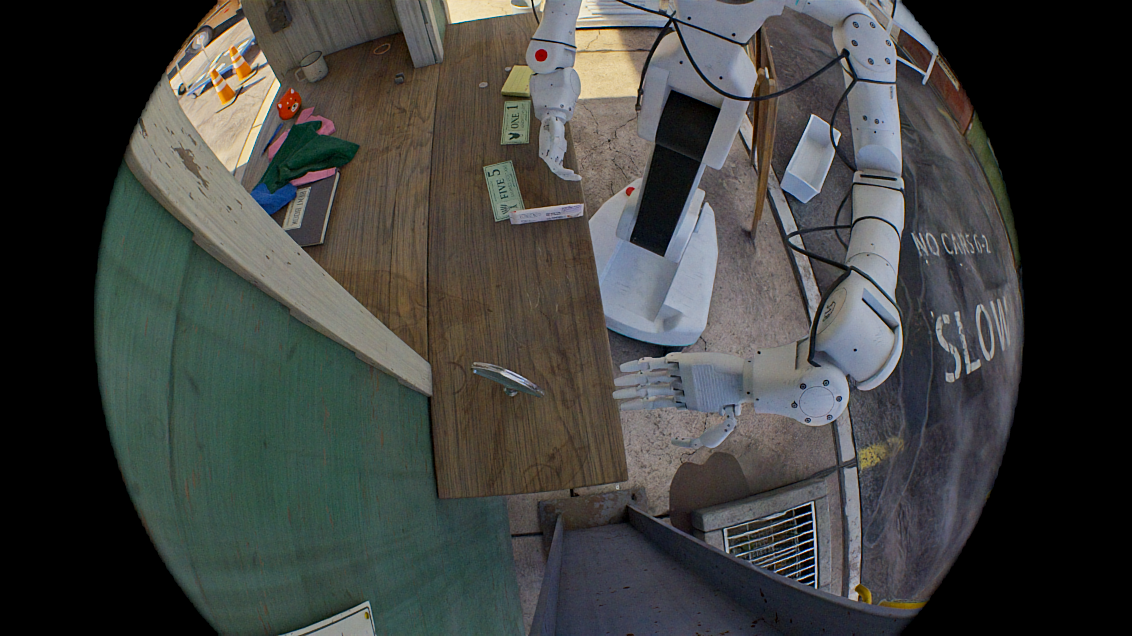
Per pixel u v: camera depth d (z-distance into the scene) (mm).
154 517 120
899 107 2374
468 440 751
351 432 449
